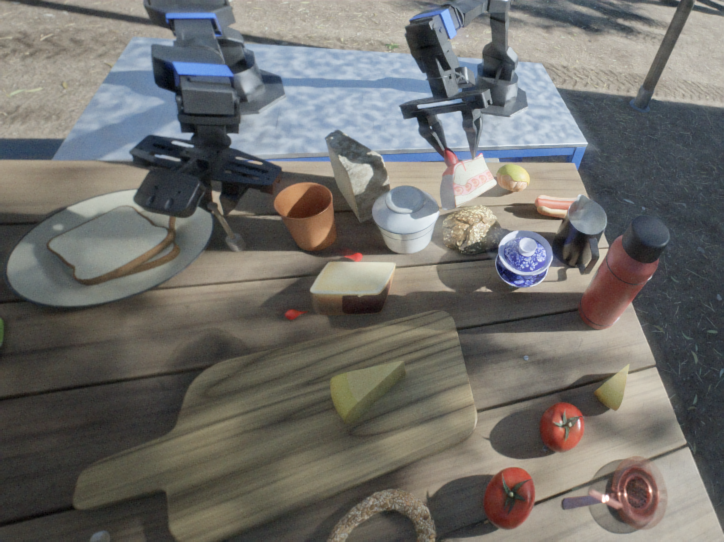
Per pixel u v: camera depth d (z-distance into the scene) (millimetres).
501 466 515
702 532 530
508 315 669
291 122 885
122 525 375
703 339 1651
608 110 2725
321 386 499
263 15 2280
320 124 908
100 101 764
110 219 541
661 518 527
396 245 659
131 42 901
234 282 572
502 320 661
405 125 995
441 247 720
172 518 378
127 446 414
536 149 1122
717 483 1267
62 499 373
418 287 653
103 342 469
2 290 470
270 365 496
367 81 1070
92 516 372
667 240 549
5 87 1443
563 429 528
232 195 510
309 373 504
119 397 440
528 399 600
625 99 2912
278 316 555
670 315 1685
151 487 388
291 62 1028
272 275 591
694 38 4471
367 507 433
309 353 520
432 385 542
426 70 603
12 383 417
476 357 604
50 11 1784
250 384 476
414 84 1126
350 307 574
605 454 563
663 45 2535
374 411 499
